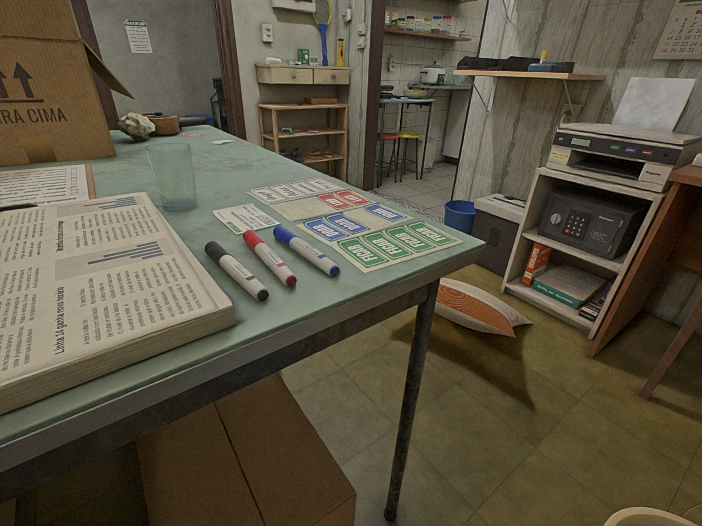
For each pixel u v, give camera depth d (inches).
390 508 33.12
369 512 34.79
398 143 148.05
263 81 102.56
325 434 42.05
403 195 123.98
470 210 87.95
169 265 14.06
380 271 15.94
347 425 43.21
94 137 31.85
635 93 54.92
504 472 38.73
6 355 9.54
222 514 23.50
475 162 86.66
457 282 57.31
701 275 58.51
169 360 10.76
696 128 54.27
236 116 106.55
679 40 52.89
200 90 173.50
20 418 8.87
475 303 50.51
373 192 125.90
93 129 31.58
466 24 146.30
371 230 19.92
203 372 11.18
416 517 34.54
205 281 13.13
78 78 29.59
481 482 37.70
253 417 30.05
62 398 9.43
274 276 15.26
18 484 10.70
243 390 32.51
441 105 157.17
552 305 62.68
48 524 33.01
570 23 63.46
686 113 51.44
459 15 142.09
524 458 40.22
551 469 39.20
